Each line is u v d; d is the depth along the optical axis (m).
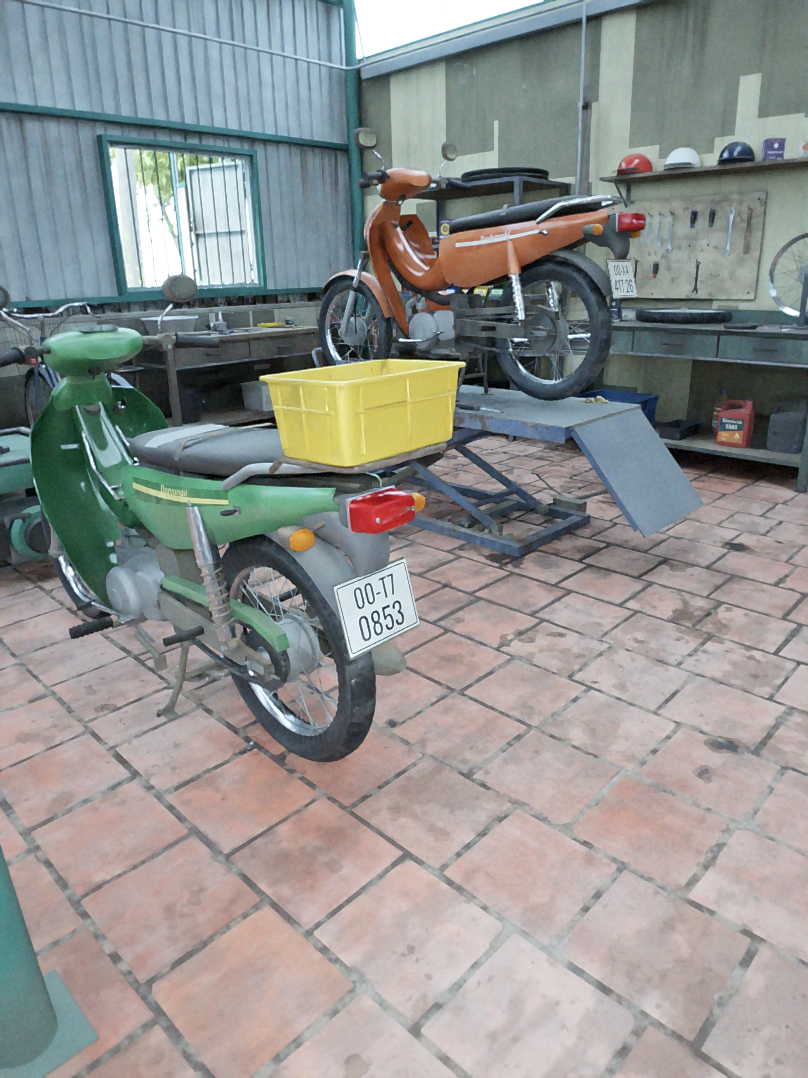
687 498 2.942
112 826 1.581
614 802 1.624
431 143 5.697
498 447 4.999
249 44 5.413
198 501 1.529
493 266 2.968
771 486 3.970
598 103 4.682
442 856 1.485
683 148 4.218
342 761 1.789
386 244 3.408
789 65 3.872
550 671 2.177
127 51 4.816
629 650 2.285
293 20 5.643
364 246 6.468
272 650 1.605
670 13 4.218
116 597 1.990
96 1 4.572
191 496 1.541
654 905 1.349
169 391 4.915
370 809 1.623
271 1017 1.156
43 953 1.273
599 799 1.638
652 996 1.173
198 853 1.503
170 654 2.321
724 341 3.917
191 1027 1.139
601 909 1.345
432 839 1.531
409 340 3.334
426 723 1.934
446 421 1.299
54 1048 1.097
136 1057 1.091
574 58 4.706
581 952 1.258
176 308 5.507
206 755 1.820
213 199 5.479
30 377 4.478
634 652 2.273
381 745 1.848
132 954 1.270
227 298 5.820
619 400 4.598
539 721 1.930
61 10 4.451
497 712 1.980
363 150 6.212
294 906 1.370
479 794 1.663
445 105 5.508
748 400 4.087
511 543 3.084
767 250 4.224
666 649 2.280
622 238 2.638
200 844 1.528
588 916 1.331
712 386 4.679
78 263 4.919
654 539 3.220
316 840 1.535
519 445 5.036
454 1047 1.102
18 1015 1.043
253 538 1.613
